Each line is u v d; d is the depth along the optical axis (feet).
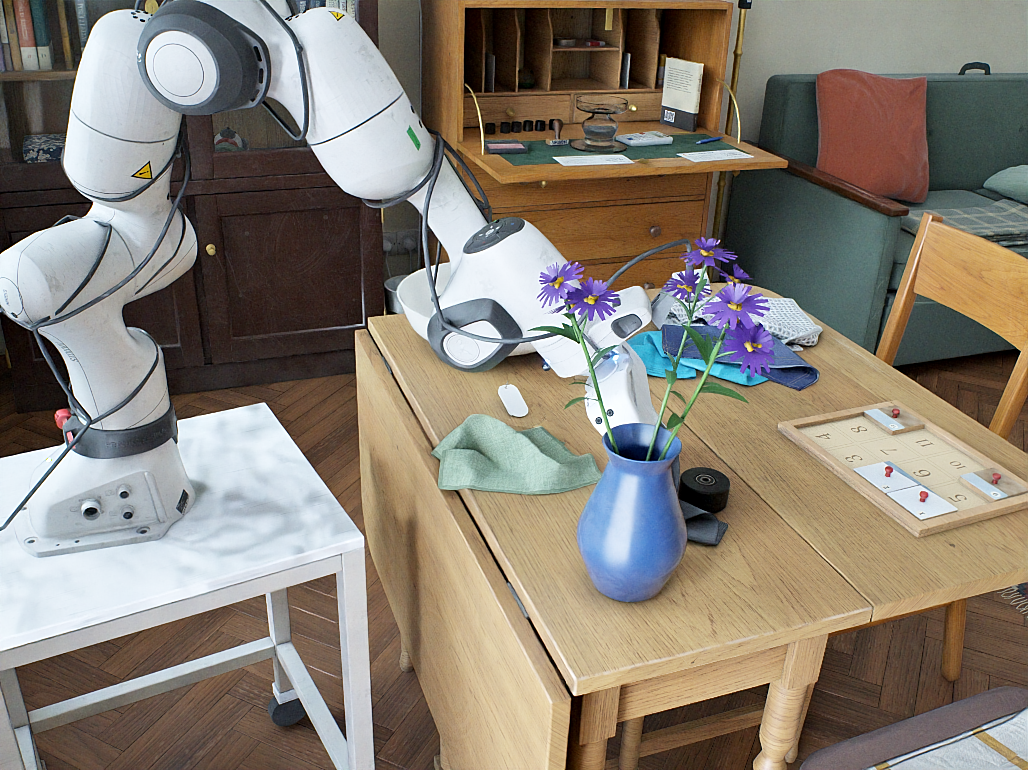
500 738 3.583
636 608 3.280
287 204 9.278
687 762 5.813
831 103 11.113
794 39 11.766
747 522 3.760
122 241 3.596
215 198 9.020
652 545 3.141
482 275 3.352
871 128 11.241
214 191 8.989
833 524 3.768
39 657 3.508
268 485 4.360
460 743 4.220
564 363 3.476
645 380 3.798
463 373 4.835
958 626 6.285
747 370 4.956
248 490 4.317
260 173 9.064
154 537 3.954
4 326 8.854
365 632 4.263
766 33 11.603
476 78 9.978
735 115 11.946
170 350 9.503
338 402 9.753
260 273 9.507
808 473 4.103
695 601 3.323
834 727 6.099
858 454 4.228
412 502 4.530
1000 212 11.300
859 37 12.062
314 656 6.512
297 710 5.930
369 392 5.228
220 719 5.975
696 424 4.452
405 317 5.440
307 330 9.925
